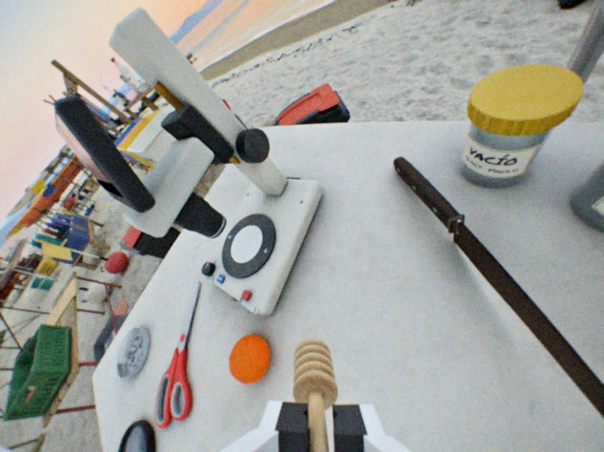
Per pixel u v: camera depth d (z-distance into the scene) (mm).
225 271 301
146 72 170
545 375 131
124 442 269
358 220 273
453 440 139
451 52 1340
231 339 279
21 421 1858
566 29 981
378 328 203
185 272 405
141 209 143
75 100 105
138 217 166
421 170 262
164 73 167
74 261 2495
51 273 4074
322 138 395
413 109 1262
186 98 186
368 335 204
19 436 1743
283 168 409
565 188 176
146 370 329
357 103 1569
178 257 444
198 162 198
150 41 154
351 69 1867
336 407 64
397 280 216
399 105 1339
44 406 911
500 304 164
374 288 223
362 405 64
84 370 1682
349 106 1599
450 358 164
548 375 130
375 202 274
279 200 317
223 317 305
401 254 226
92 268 2660
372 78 1636
